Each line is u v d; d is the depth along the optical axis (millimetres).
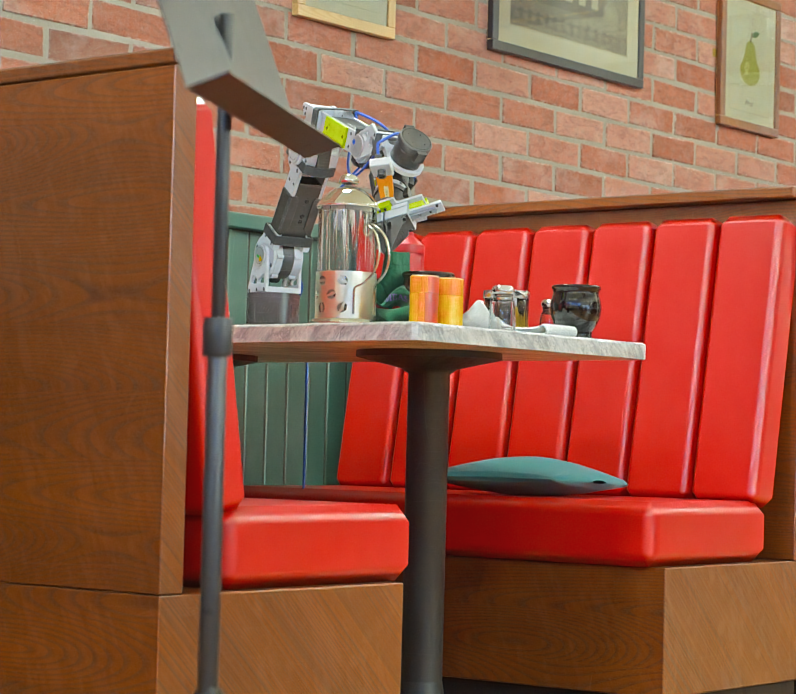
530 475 4129
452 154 5288
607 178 5823
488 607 4169
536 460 4221
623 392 4437
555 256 4611
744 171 6397
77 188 3056
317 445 4875
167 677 2938
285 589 3128
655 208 4541
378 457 4789
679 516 3980
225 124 2244
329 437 4907
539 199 5574
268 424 4747
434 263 4807
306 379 4454
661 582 3936
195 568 3071
